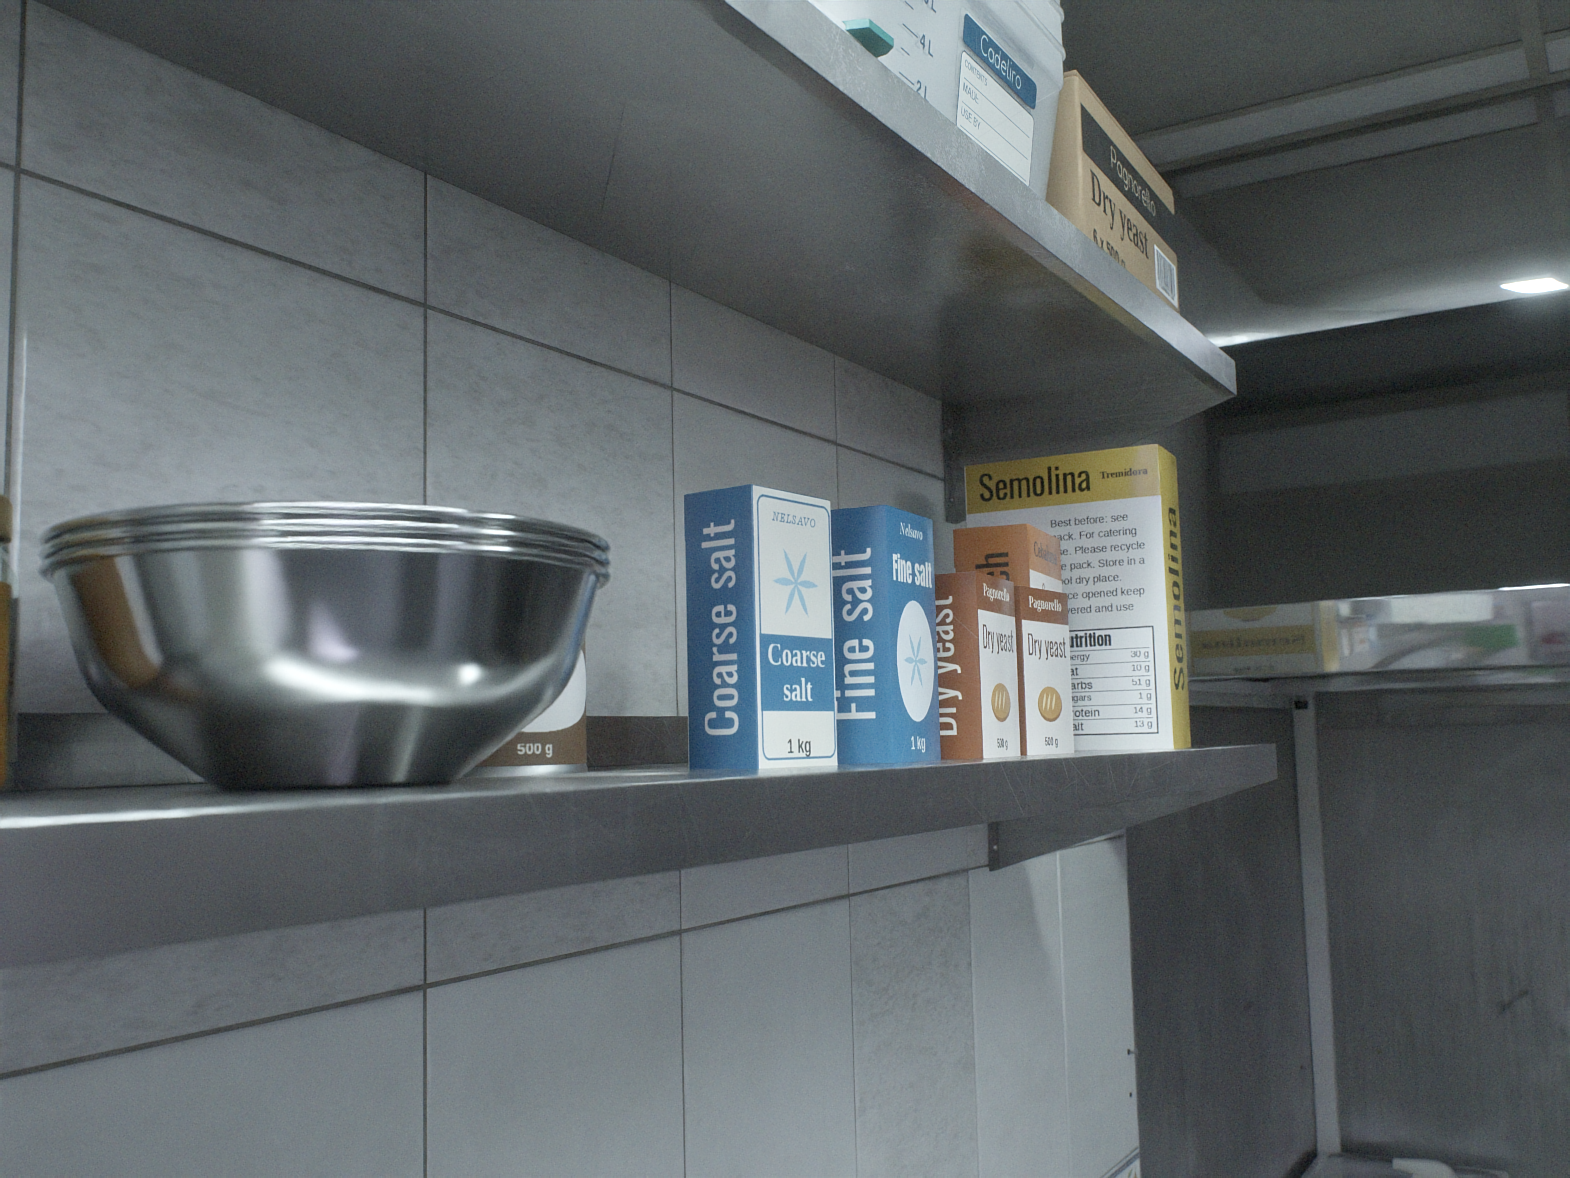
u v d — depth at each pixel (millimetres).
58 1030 638
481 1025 865
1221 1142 2206
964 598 954
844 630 861
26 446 646
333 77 746
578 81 758
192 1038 698
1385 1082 2727
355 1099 779
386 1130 796
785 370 1233
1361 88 1949
